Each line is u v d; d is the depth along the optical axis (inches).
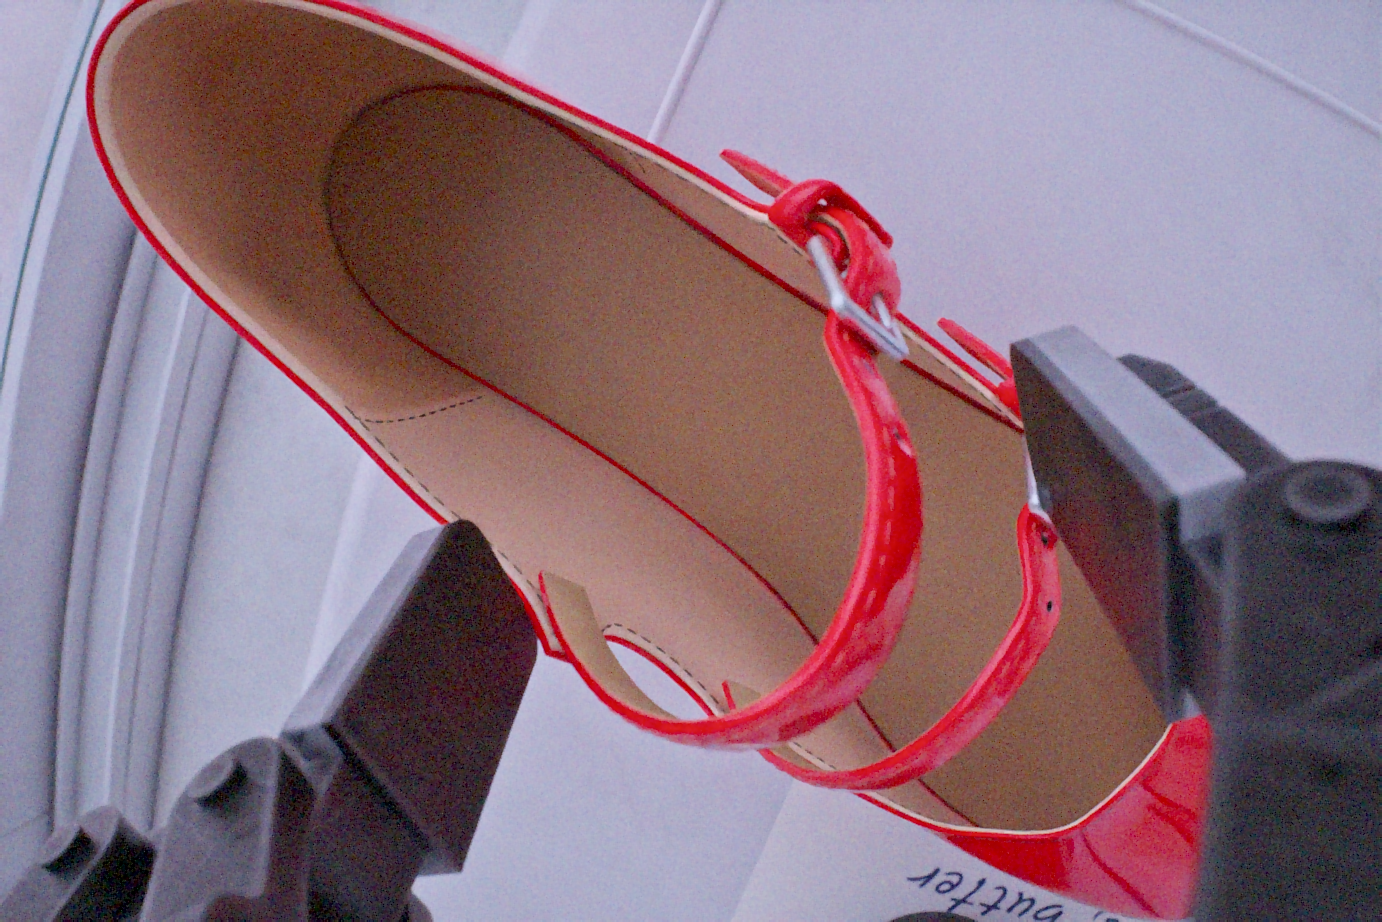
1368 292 5.39
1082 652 5.92
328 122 4.93
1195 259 5.67
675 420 5.40
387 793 2.51
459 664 3.19
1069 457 2.62
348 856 2.27
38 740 11.88
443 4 10.17
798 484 5.68
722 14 6.13
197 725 12.53
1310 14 5.19
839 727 5.76
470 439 4.76
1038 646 3.34
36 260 9.18
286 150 4.74
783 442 5.54
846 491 5.79
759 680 5.21
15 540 10.28
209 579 12.04
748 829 6.91
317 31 4.01
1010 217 5.92
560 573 4.44
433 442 4.45
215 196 4.08
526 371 5.27
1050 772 6.04
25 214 9.16
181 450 11.16
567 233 5.05
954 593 6.05
